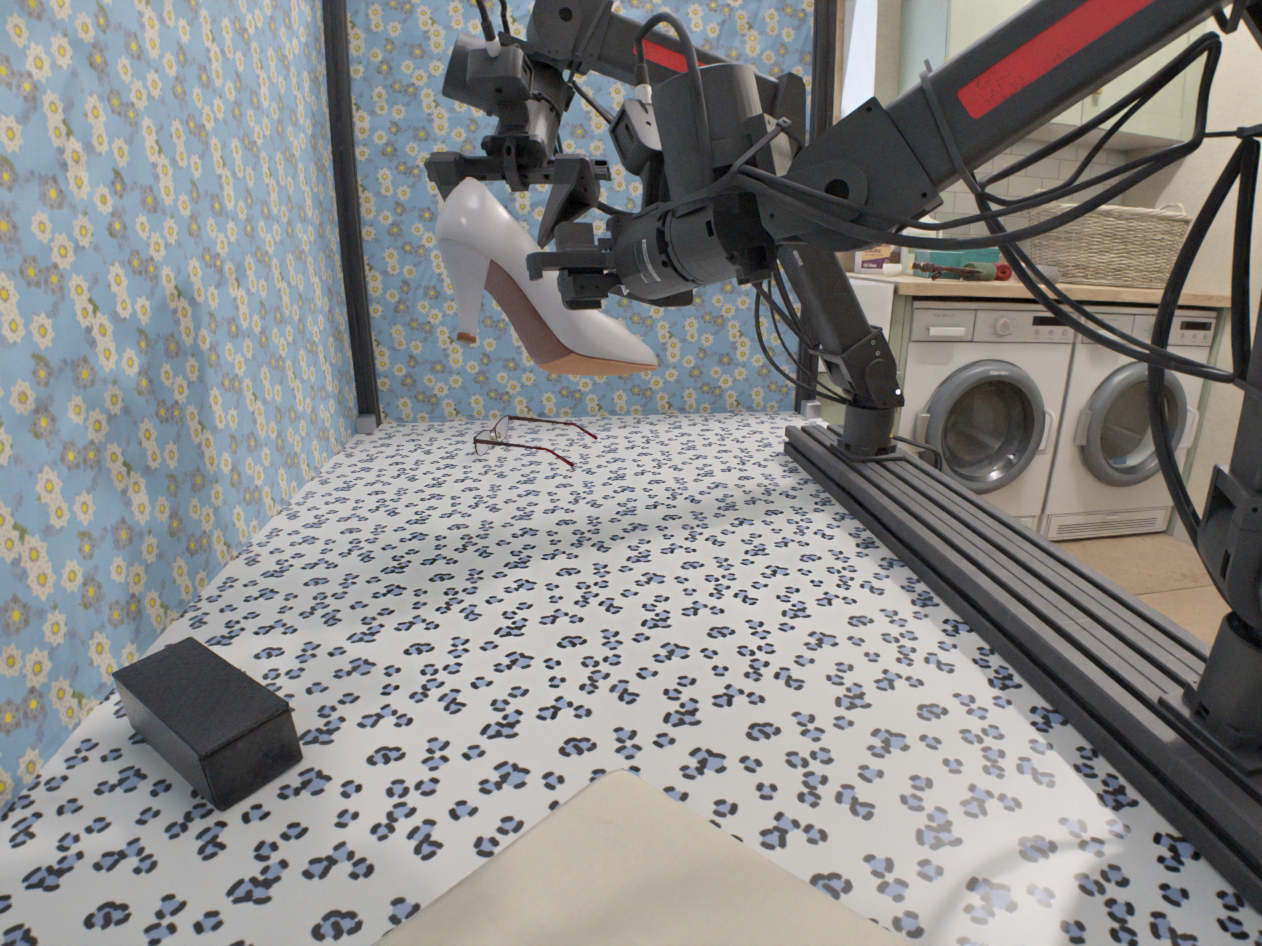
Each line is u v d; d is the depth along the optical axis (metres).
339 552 0.666
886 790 0.364
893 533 0.664
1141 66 1.993
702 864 0.293
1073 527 2.271
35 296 0.378
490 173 0.588
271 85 0.744
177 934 0.268
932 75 0.301
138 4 0.466
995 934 0.272
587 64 0.614
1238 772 0.300
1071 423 2.135
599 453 0.980
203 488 0.596
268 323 0.753
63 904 0.273
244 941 0.269
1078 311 0.354
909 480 0.742
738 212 0.373
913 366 2.018
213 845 0.320
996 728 0.408
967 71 0.291
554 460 0.950
